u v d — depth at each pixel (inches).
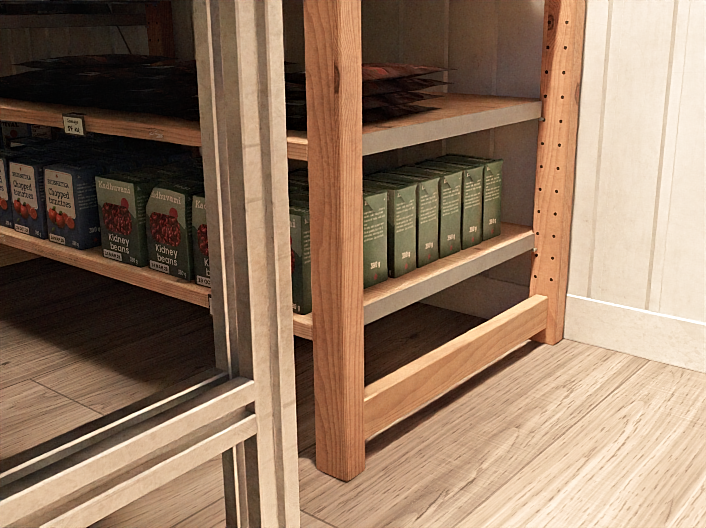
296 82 35.46
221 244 22.64
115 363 45.96
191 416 21.37
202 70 21.47
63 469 18.67
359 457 34.35
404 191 38.02
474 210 43.31
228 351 23.56
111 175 41.60
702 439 37.08
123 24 62.07
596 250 46.66
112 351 47.60
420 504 32.48
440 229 41.32
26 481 18.21
